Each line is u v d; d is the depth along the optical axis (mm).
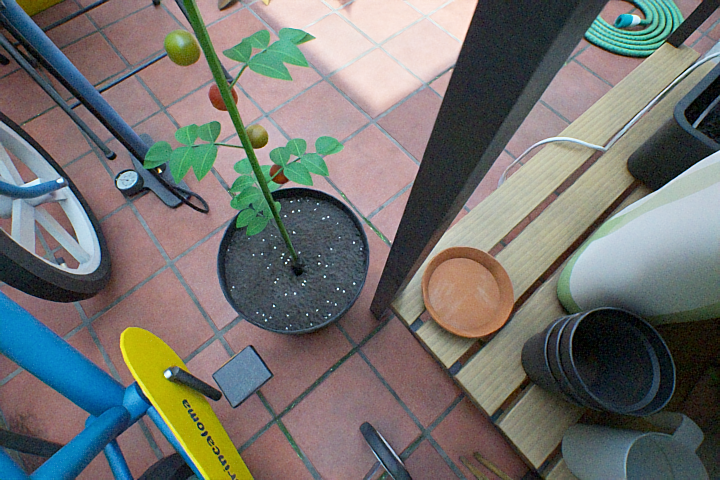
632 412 340
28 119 884
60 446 404
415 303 515
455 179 182
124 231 767
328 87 920
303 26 1008
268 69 255
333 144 384
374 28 1005
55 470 282
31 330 362
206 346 676
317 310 517
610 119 642
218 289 718
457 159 170
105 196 800
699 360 484
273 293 525
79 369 389
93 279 595
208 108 895
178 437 375
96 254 679
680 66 692
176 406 414
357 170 824
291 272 540
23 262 453
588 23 109
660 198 412
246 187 409
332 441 616
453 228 560
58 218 779
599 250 439
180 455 418
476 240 552
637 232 382
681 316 347
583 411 460
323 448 612
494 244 549
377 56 963
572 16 93
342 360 667
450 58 960
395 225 771
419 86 922
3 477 245
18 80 933
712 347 491
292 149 366
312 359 668
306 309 517
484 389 471
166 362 474
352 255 549
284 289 528
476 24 115
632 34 979
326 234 561
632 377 382
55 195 589
